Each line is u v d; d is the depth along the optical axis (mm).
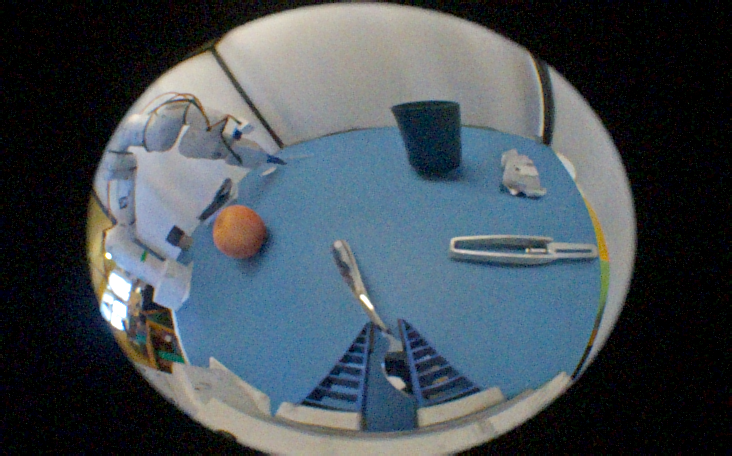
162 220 341
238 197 423
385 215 179
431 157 164
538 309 68
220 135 189
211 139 189
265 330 133
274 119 534
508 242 107
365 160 277
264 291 165
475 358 69
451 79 182
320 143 468
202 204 386
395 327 107
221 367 99
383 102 323
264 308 151
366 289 134
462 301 102
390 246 153
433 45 95
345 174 264
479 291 101
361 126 454
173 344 366
